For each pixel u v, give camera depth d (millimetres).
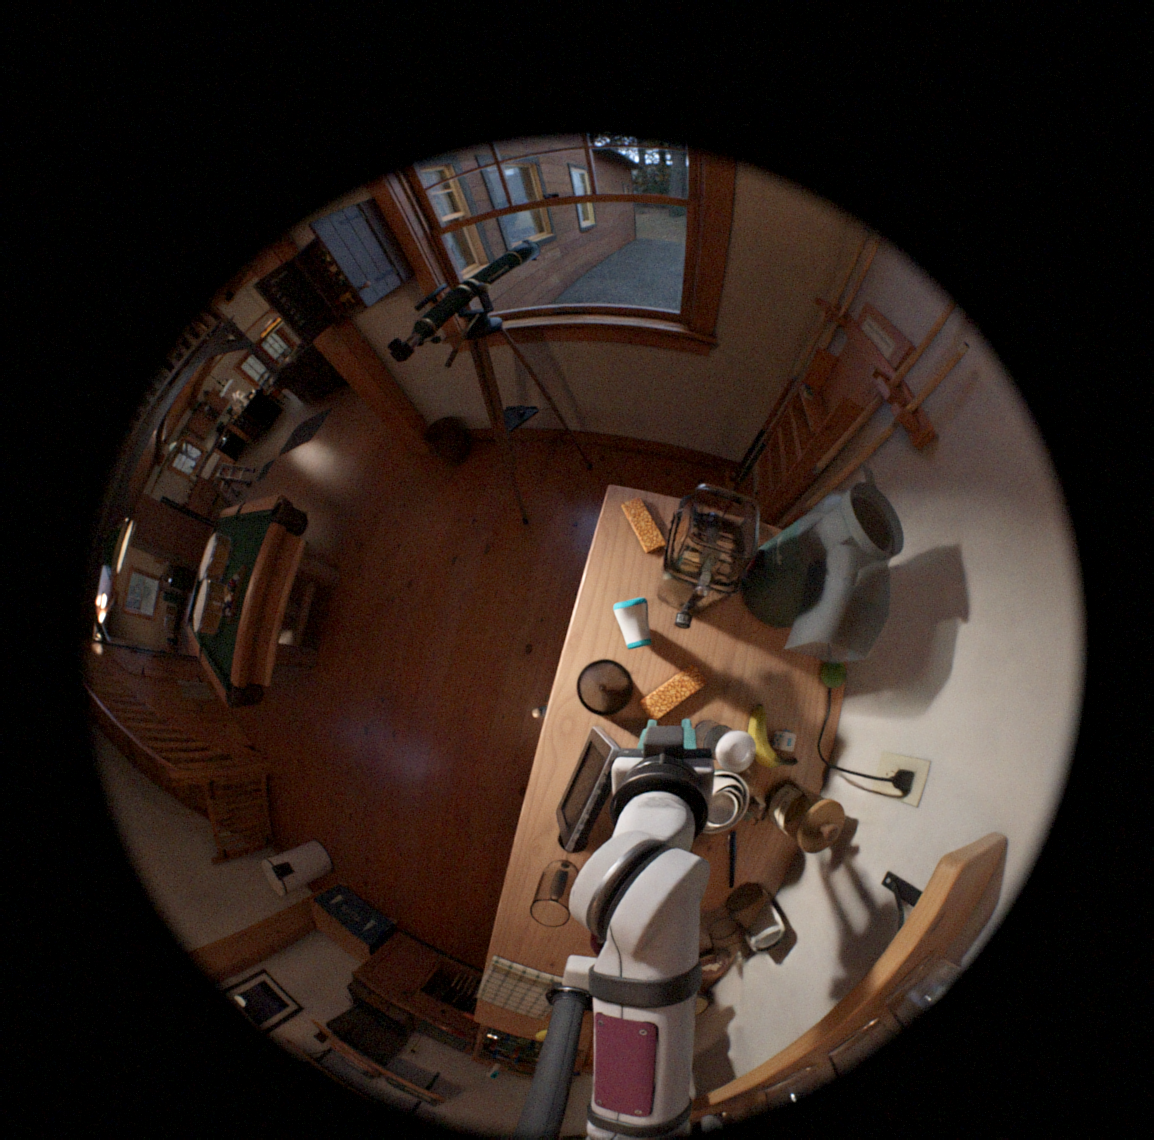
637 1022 52
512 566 1576
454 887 1341
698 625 520
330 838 1470
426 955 1108
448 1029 545
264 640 1013
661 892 89
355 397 2251
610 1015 60
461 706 1496
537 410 1098
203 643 1022
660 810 158
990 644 126
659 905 84
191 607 1120
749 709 487
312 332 450
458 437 1545
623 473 1591
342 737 1562
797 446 626
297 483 2109
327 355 743
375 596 1669
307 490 2033
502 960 437
